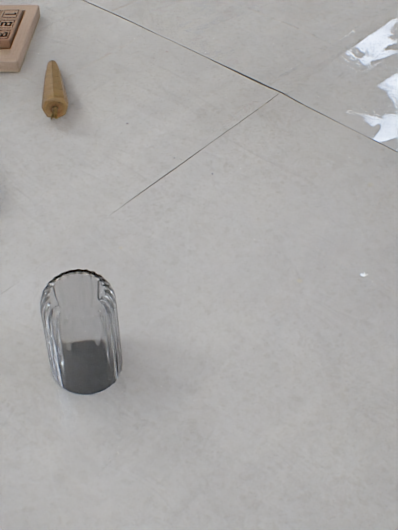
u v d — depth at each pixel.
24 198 0.956
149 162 0.995
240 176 0.977
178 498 0.699
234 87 1.097
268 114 1.056
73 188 0.966
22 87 1.105
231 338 0.816
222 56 1.146
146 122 1.048
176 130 1.036
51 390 0.776
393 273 0.870
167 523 0.683
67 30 1.201
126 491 0.704
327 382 0.778
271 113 1.057
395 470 0.712
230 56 1.147
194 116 1.055
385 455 0.723
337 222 0.923
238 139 1.022
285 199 0.949
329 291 0.855
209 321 0.830
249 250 0.896
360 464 0.717
